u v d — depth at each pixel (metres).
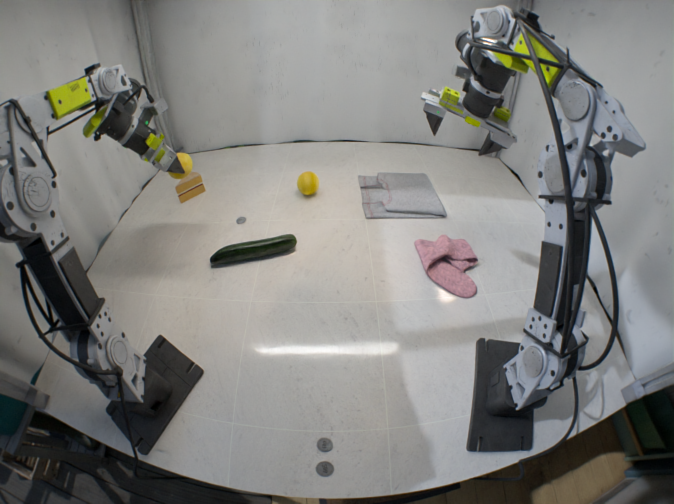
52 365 0.324
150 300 0.485
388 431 0.329
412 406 0.356
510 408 0.276
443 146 0.996
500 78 0.298
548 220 0.240
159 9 0.532
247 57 0.742
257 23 0.649
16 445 0.306
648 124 0.261
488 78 0.310
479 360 0.391
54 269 0.176
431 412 0.346
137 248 0.596
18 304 0.288
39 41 0.234
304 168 0.844
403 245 0.601
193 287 0.515
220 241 0.612
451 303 0.489
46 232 0.161
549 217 0.238
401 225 0.648
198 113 0.875
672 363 0.197
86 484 0.547
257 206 0.705
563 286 0.225
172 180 0.838
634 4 0.191
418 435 0.321
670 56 0.170
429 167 0.863
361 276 0.540
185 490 0.678
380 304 0.494
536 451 0.259
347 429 0.334
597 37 0.310
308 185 0.695
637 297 0.332
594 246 0.489
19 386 0.226
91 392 0.313
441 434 0.317
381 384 0.386
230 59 0.738
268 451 0.304
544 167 0.225
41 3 0.202
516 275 0.531
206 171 0.863
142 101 0.729
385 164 0.865
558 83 0.168
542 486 0.612
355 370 0.404
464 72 0.379
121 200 0.698
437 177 0.817
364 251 0.588
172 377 0.364
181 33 0.624
